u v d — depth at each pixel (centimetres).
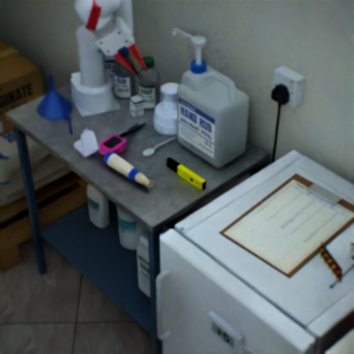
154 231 220.4
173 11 251.1
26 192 280.0
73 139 248.6
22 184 315.3
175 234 202.3
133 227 278.6
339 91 212.7
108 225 295.4
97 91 255.2
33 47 332.8
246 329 189.8
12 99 305.5
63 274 306.3
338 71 209.8
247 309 185.3
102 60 251.2
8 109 306.6
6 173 304.2
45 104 256.5
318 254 197.1
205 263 194.7
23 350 279.6
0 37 351.8
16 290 300.3
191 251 197.8
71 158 241.5
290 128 233.9
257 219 206.0
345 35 202.7
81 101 257.6
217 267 193.7
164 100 246.9
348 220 205.7
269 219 206.0
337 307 184.3
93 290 300.1
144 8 262.0
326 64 211.9
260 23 223.9
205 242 200.3
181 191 230.0
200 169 237.5
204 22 242.0
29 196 279.9
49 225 295.5
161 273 204.9
